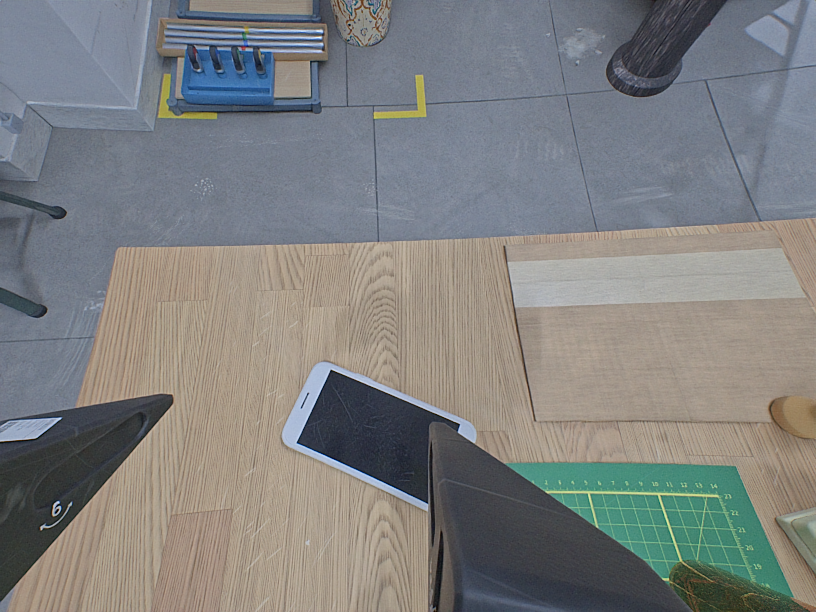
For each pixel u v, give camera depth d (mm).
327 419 321
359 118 1480
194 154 1415
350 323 361
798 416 315
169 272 379
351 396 328
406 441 315
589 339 352
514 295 367
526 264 378
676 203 1343
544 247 385
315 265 382
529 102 1503
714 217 1323
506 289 373
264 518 306
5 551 73
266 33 1525
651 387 338
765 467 323
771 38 1575
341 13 1498
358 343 354
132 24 1418
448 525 57
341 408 324
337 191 1367
